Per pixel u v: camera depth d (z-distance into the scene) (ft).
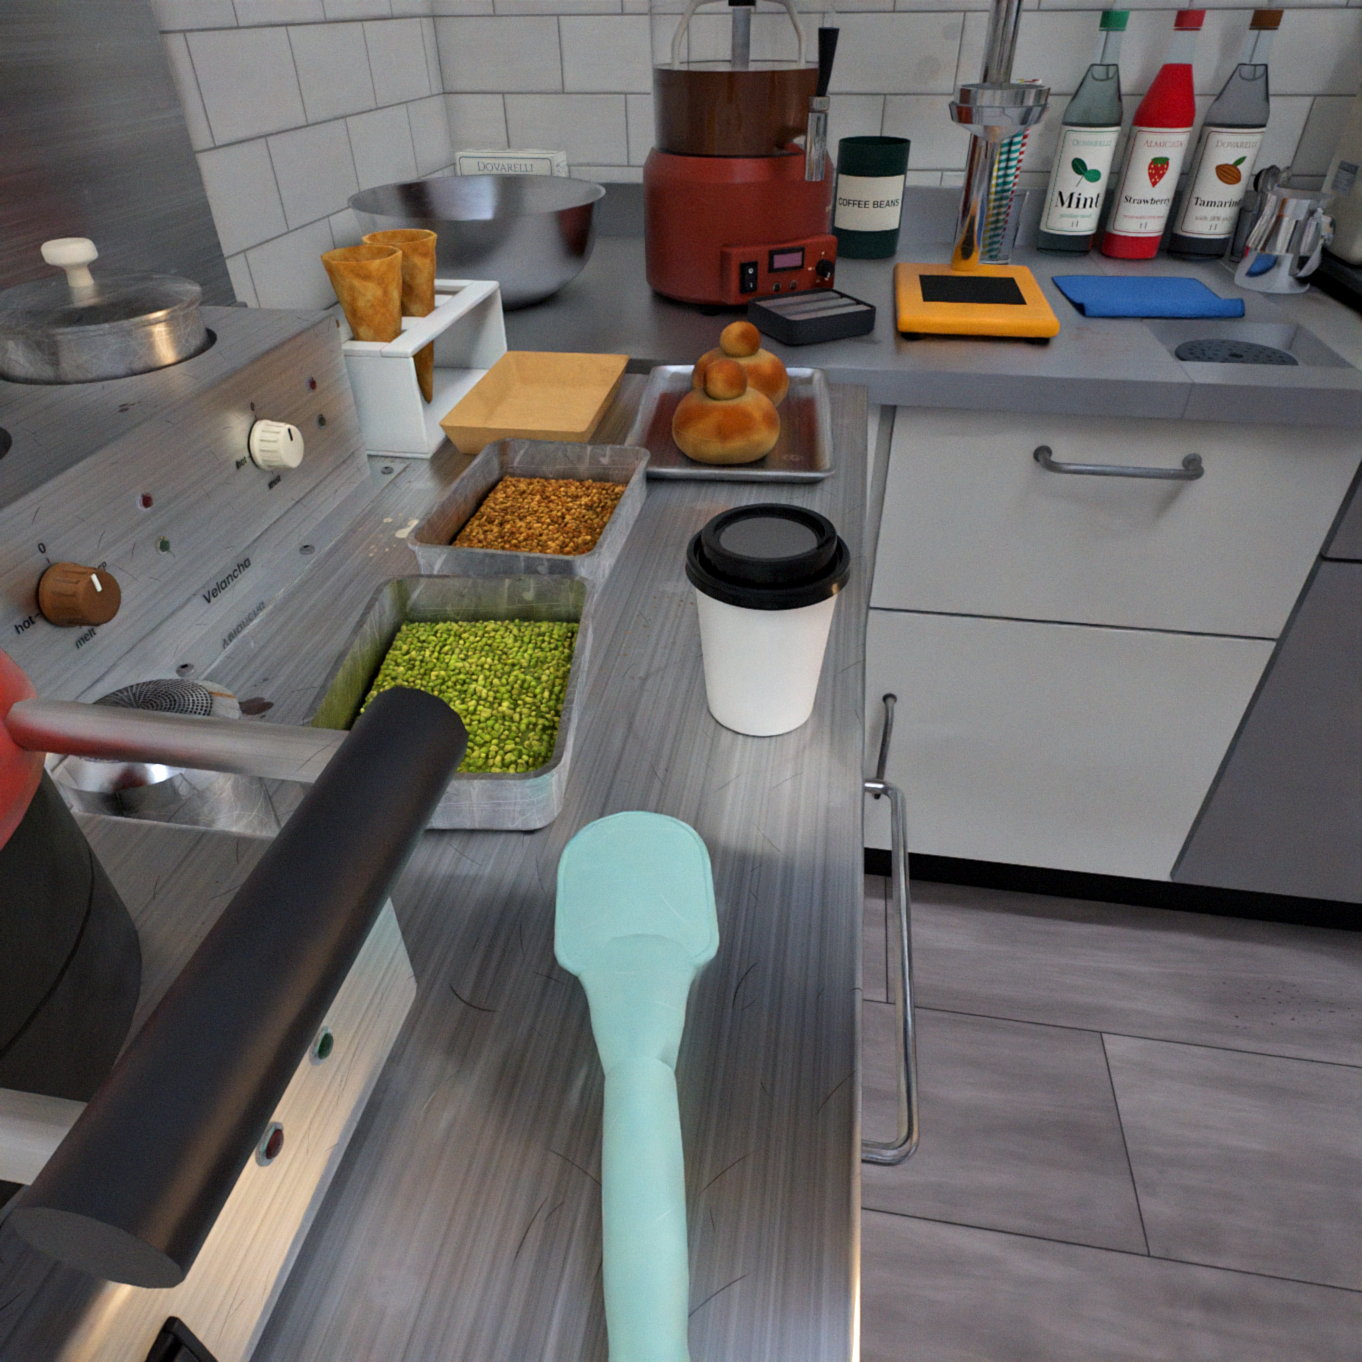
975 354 3.344
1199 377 3.123
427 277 2.668
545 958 1.268
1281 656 3.752
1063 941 4.830
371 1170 1.042
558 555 1.911
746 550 1.482
